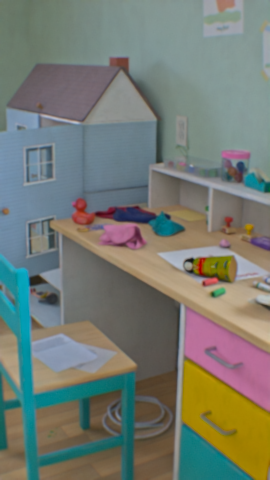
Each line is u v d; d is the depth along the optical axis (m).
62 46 3.199
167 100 2.463
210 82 2.216
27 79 2.944
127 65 2.488
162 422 2.265
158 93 2.509
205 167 2.176
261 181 1.928
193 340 1.582
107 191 2.442
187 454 1.683
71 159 2.300
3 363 1.830
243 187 1.963
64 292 2.268
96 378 1.768
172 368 2.636
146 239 1.988
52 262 2.342
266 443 1.382
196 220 2.209
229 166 2.014
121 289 2.394
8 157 2.102
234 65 2.091
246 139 2.098
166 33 2.399
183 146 2.416
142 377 2.563
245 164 2.122
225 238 2.007
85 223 2.130
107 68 2.384
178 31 2.330
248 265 1.754
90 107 2.301
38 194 2.227
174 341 2.602
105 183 2.428
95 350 1.905
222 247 1.912
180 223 2.174
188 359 1.636
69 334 2.012
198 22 2.219
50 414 2.307
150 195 2.357
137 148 2.461
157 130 2.556
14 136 2.100
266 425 1.374
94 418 2.287
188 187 2.369
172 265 1.752
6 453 2.064
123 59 2.472
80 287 2.297
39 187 2.224
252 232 2.076
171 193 2.401
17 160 2.131
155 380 2.564
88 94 2.375
